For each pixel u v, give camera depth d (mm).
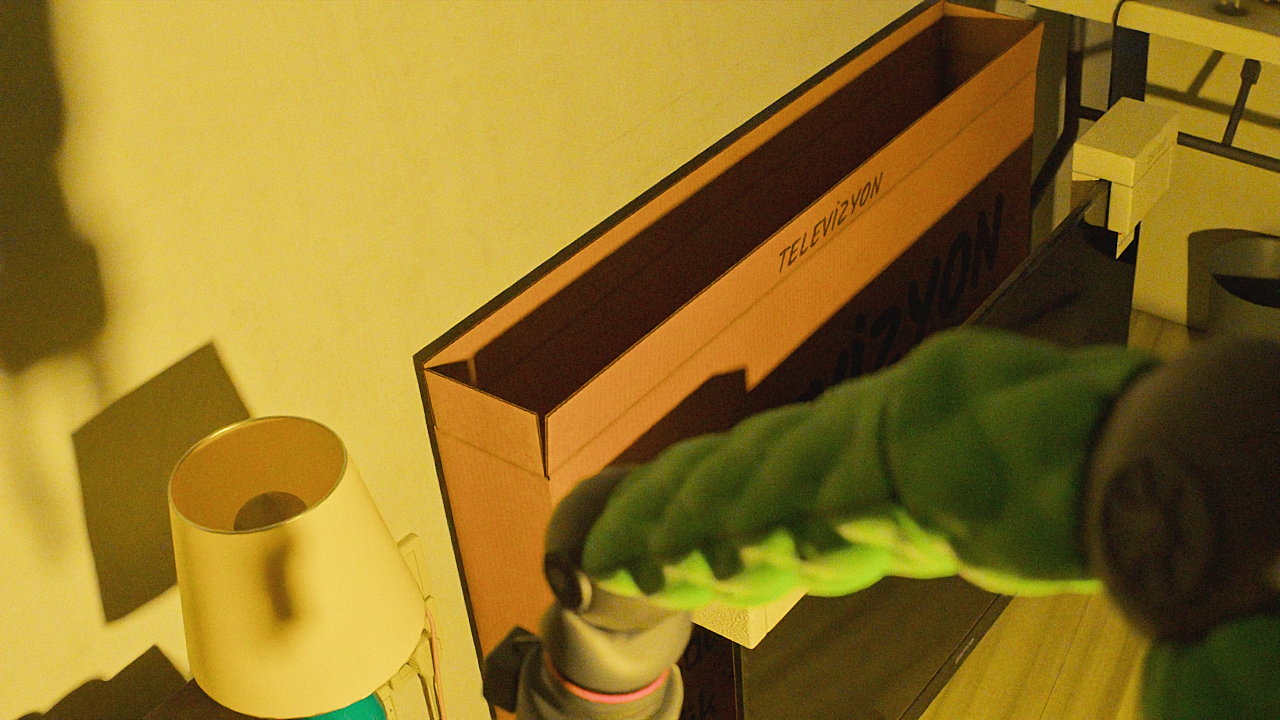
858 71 1940
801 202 1928
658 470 646
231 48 1180
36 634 1202
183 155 1177
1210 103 2357
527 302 1551
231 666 1107
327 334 1373
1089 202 1821
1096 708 1944
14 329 1099
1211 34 1920
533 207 1549
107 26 1078
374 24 1294
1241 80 2297
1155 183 1913
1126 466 400
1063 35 2520
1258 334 2260
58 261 1113
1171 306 2615
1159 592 392
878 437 505
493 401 1410
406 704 1643
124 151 1130
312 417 1391
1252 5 1947
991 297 1671
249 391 1317
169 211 1184
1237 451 378
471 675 1723
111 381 1190
